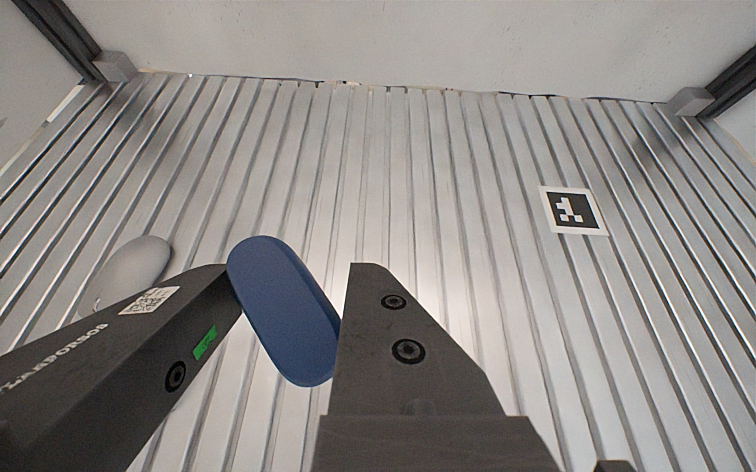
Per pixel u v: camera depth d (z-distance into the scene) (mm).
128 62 485
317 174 416
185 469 242
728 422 270
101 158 402
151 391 70
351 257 340
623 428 273
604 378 284
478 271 338
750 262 360
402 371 59
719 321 319
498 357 290
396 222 368
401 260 341
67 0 418
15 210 353
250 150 422
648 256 358
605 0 393
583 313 317
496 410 51
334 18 430
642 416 269
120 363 61
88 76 480
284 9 421
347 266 334
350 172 408
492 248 356
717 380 287
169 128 438
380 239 354
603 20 416
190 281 97
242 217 362
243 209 368
